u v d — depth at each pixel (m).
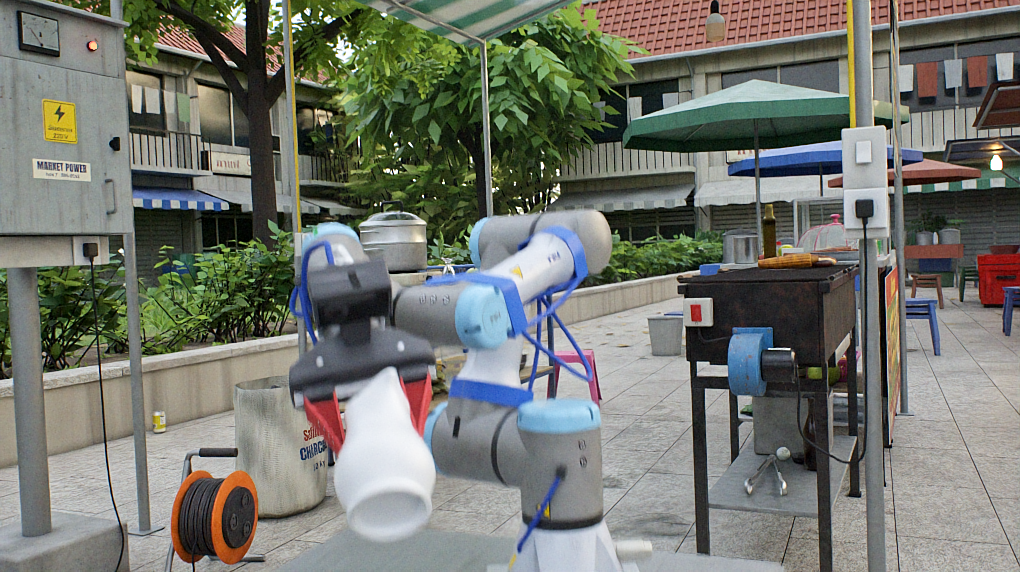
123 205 2.474
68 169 2.316
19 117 2.195
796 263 2.798
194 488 2.456
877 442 1.899
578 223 0.968
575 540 0.892
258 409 2.967
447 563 1.067
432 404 3.755
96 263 2.458
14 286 2.387
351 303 0.714
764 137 8.862
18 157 2.190
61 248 2.369
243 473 2.534
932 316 6.409
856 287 6.507
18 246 2.257
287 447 2.999
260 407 2.966
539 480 0.899
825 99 6.563
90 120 2.382
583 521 0.898
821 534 2.133
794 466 2.619
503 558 1.076
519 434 0.923
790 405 2.729
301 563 1.088
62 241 2.373
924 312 6.671
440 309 0.832
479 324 0.809
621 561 0.930
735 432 3.329
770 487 2.406
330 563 1.084
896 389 3.789
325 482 3.187
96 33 2.422
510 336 0.852
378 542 1.156
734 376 2.030
